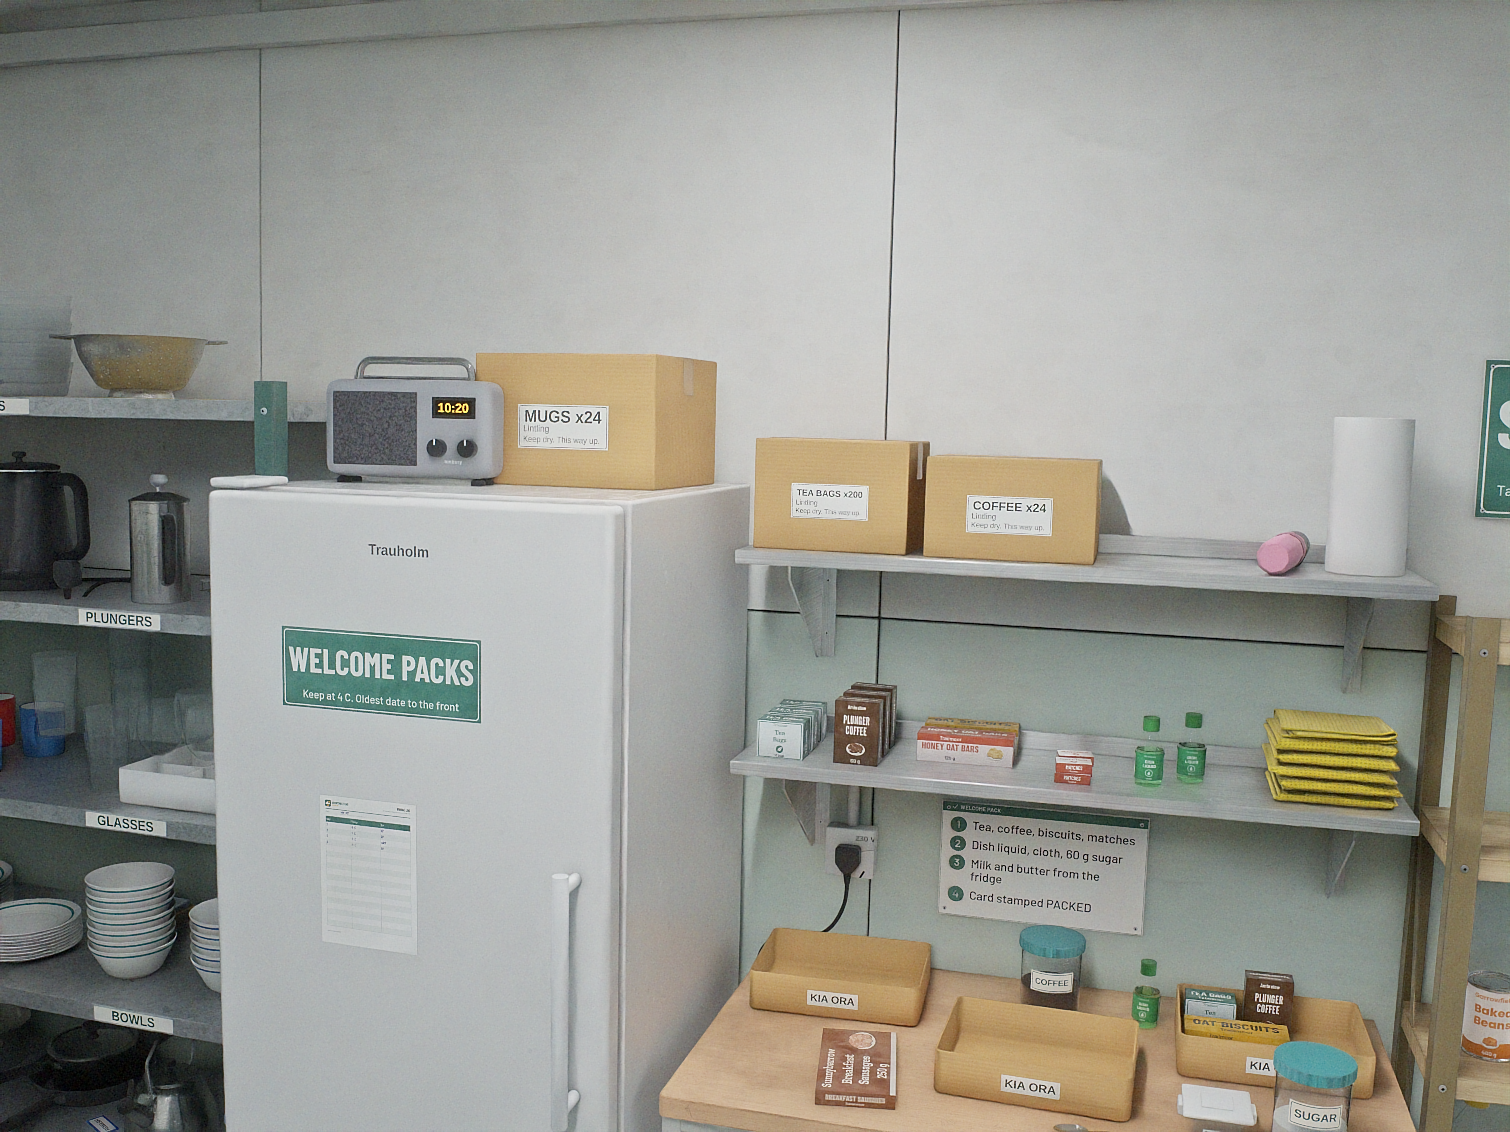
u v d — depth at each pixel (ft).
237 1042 6.497
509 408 6.955
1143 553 7.261
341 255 8.387
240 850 6.381
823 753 7.322
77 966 8.123
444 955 6.144
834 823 7.855
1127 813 7.460
